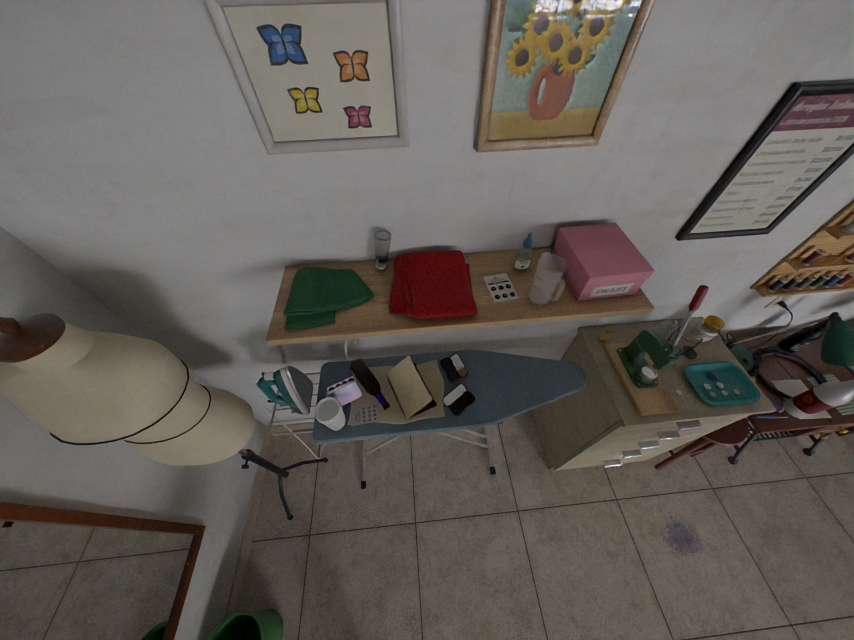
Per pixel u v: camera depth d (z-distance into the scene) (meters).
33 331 0.598
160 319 1.049
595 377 1.267
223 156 0.662
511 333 1.331
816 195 0.897
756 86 0.653
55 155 0.630
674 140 0.728
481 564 1.569
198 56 0.532
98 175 0.668
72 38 0.500
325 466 1.853
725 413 1.105
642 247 0.997
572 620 1.442
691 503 1.719
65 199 0.702
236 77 0.544
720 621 1.435
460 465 1.848
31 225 0.743
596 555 1.586
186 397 0.818
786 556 1.576
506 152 0.713
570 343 1.450
